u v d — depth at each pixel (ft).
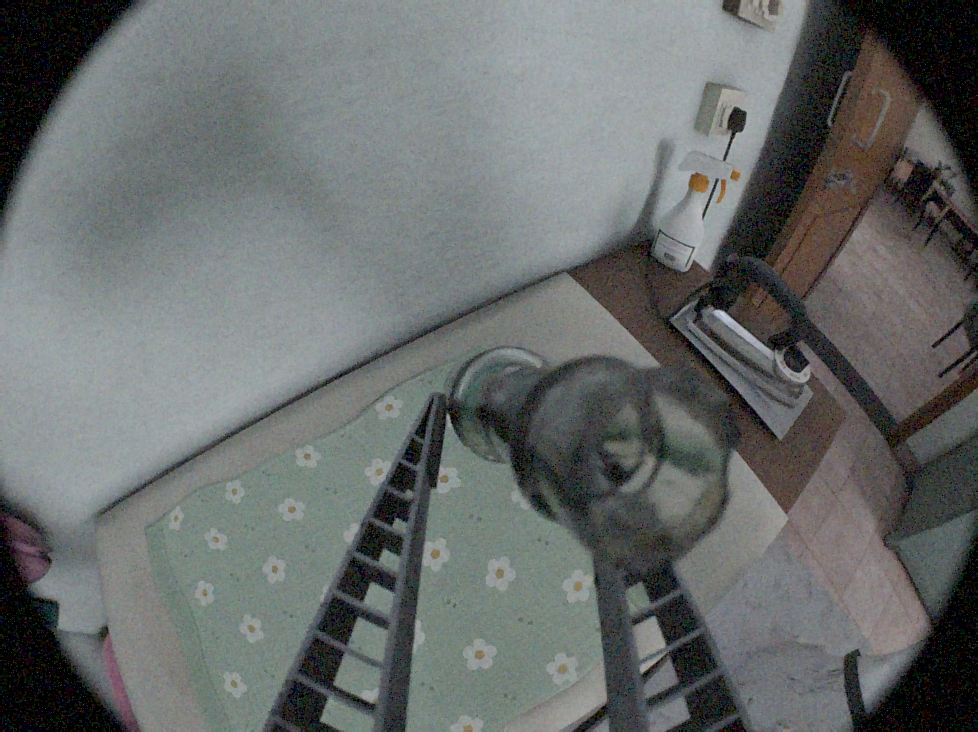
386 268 1.353
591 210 1.736
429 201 1.231
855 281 5.973
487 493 1.288
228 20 0.450
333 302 1.323
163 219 0.711
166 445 1.241
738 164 2.137
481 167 1.230
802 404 1.421
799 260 2.853
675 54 1.147
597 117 1.285
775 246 2.435
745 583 1.371
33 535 0.728
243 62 0.559
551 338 1.677
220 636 0.921
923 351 4.790
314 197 0.977
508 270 1.757
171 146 0.594
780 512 1.177
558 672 0.924
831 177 1.754
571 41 0.949
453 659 0.960
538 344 1.660
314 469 1.334
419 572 0.265
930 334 5.099
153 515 1.166
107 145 0.462
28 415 0.640
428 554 1.165
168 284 0.848
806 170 3.048
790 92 1.726
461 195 1.284
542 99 1.109
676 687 0.167
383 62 0.764
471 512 1.249
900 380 4.396
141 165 0.568
